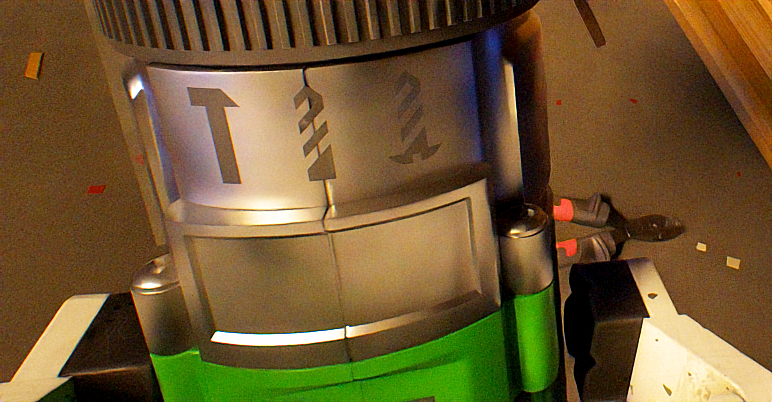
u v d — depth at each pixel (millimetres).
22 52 493
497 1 83
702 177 629
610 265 119
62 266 430
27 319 409
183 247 75
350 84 73
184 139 75
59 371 82
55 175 457
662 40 708
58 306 418
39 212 442
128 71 80
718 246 594
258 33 69
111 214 455
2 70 482
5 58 487
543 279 91
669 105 663
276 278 76
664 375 106
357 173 76
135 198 465
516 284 90
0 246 425
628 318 107
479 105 84
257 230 73
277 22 69
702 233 596
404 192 79
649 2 733
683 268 571
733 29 727
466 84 82
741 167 650
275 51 70
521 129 92
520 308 91
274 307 77
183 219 74
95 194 458
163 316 79
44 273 425
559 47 658
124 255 444
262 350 78
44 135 468
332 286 77
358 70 73
